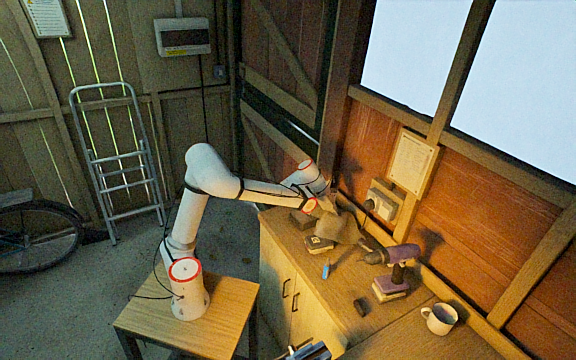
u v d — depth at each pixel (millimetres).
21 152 2187
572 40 841
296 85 1923
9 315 2082
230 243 2669
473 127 1109
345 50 1418
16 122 2086
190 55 2365
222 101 2742
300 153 2027
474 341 1155
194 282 1194
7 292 2209
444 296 1272
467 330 1188
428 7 1138
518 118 981
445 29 1106
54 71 2049
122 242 2623
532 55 911
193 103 2623
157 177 2805
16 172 2234
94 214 2637
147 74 2284
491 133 1063
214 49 2429
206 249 2605
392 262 1130
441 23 1113
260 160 2610
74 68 2095
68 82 2118
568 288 947
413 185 1285
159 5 2104
